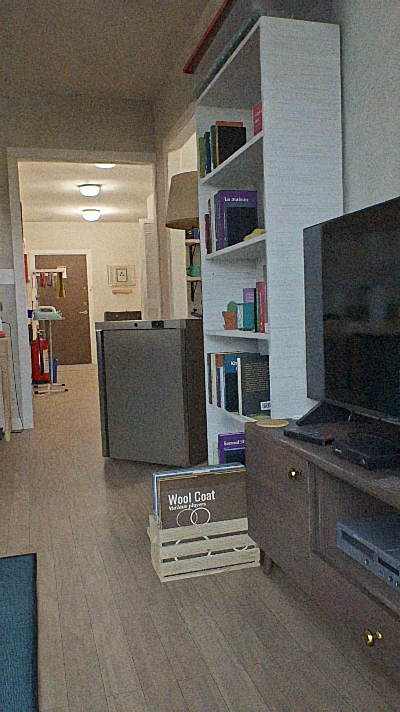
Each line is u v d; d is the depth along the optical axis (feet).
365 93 6.058
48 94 14.738
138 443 10.930
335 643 4.876
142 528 7.682
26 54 12.504
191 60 8.102
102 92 14.778
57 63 13.002
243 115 8.695
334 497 4.786
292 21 6.185
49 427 15.112
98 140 15.156
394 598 3.900
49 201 28.186
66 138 14.928
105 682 4.473
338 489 4.792
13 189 14.600
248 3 6.762
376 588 4.048
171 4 10.712
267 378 7.777
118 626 5.274
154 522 6.323
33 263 33.936
